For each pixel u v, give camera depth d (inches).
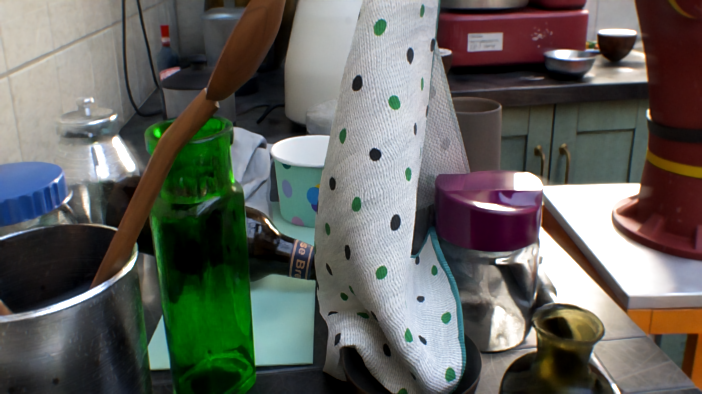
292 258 21.85
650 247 31.75
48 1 30.87
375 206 15.63
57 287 14.56
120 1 45.30
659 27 30.01
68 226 14.22
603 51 63.43
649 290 27.95
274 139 40.49
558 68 55.17
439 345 16.62
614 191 39.18
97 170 22.23
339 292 18.40
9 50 26.12
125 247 12.20
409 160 16.07
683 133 30.57
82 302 11.18
